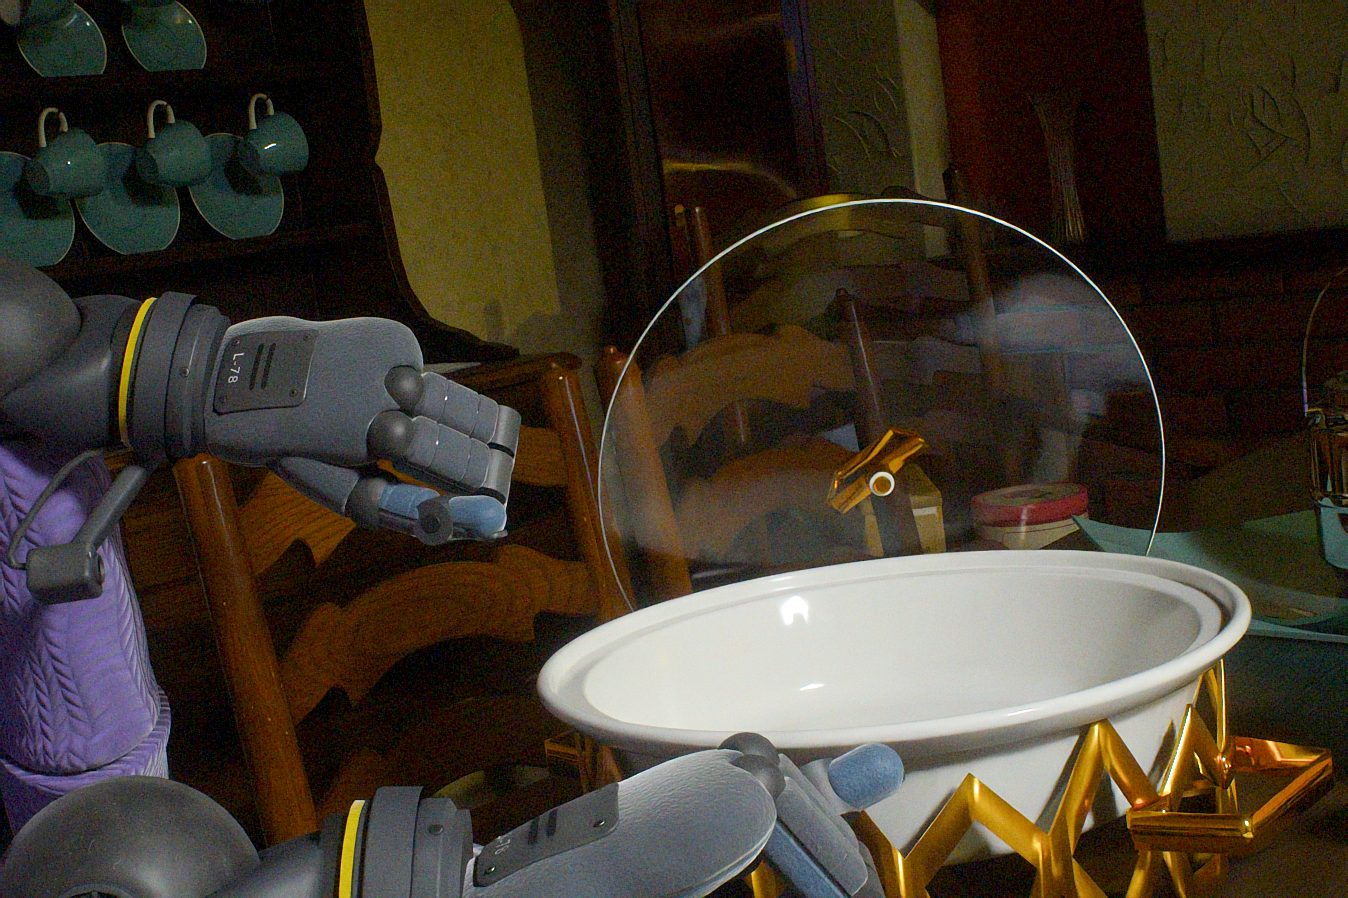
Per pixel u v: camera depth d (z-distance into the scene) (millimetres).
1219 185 2893
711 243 2705
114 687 840
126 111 2554
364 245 2708
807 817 513
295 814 1300
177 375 739
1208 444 2407
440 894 491
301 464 740
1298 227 2830
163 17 2590
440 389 739
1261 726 1030
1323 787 807
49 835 496
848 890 516
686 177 3017
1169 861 795
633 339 3360
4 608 801
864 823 762
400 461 729
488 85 3104
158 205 2562
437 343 2653
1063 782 780
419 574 1451
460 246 3052
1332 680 1093
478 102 3087
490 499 726
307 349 745
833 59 3275
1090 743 769
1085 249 3044
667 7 2983
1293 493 1625
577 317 3254
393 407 729
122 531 2037
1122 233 3133
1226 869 832
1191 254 2877
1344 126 2761
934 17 3270
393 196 2948
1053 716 746
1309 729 1014
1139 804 782
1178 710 818
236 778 2155
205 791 2124
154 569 2064
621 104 3004
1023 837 763
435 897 490
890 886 764
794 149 3041
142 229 2540
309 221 2770
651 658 981
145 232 2539
